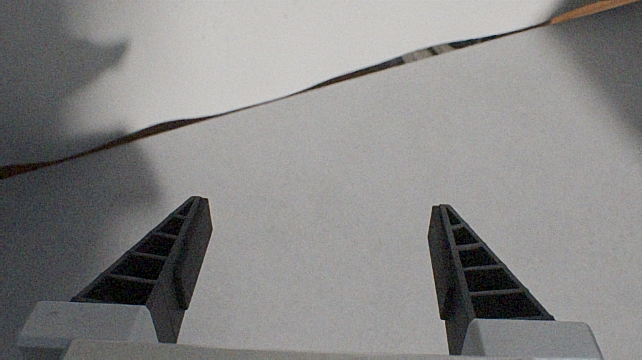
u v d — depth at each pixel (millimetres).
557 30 703
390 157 605
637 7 723
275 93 649
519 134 616
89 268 545
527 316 124
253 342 501
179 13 517
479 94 649
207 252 551
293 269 538
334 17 593
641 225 550
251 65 600
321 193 583
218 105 636
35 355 108
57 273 544
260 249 551
